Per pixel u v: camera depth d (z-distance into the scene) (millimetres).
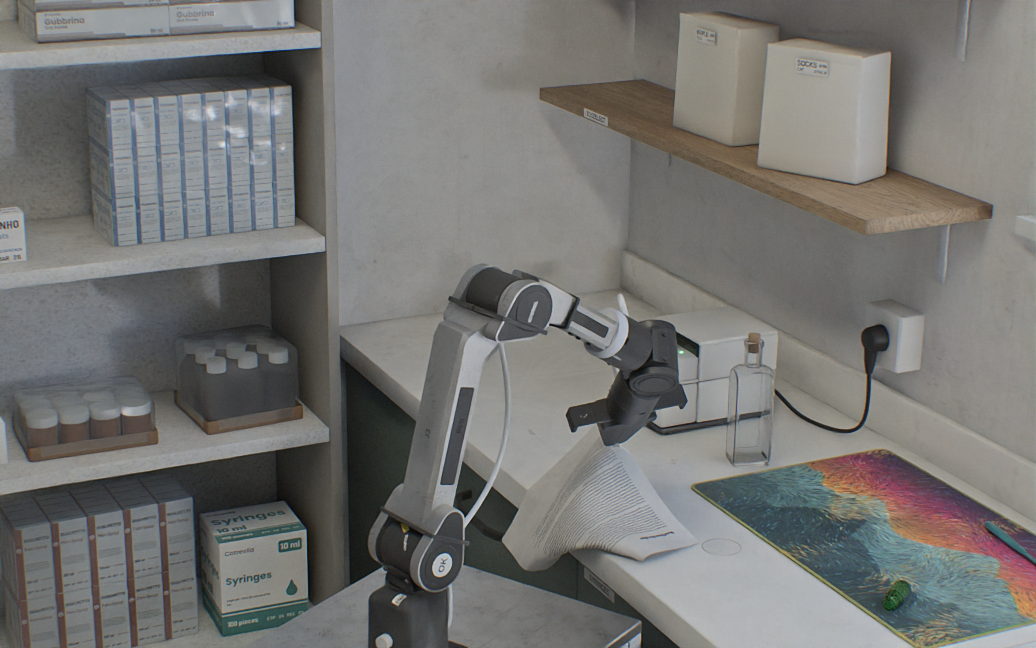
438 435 1960
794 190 2444
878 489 2462
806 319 2813
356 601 2160
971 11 2381
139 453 2718
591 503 2312
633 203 3257
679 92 2776
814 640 2067
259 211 2744
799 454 2581
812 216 2764
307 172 2761
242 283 2977
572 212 3228
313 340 2836
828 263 2742
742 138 2680
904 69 2521
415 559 1958
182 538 2850
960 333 2485
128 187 2644
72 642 2815
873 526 2350
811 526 2348
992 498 2444
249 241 2698
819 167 2498
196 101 2652
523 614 2133
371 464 3055
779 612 2130
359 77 2984
